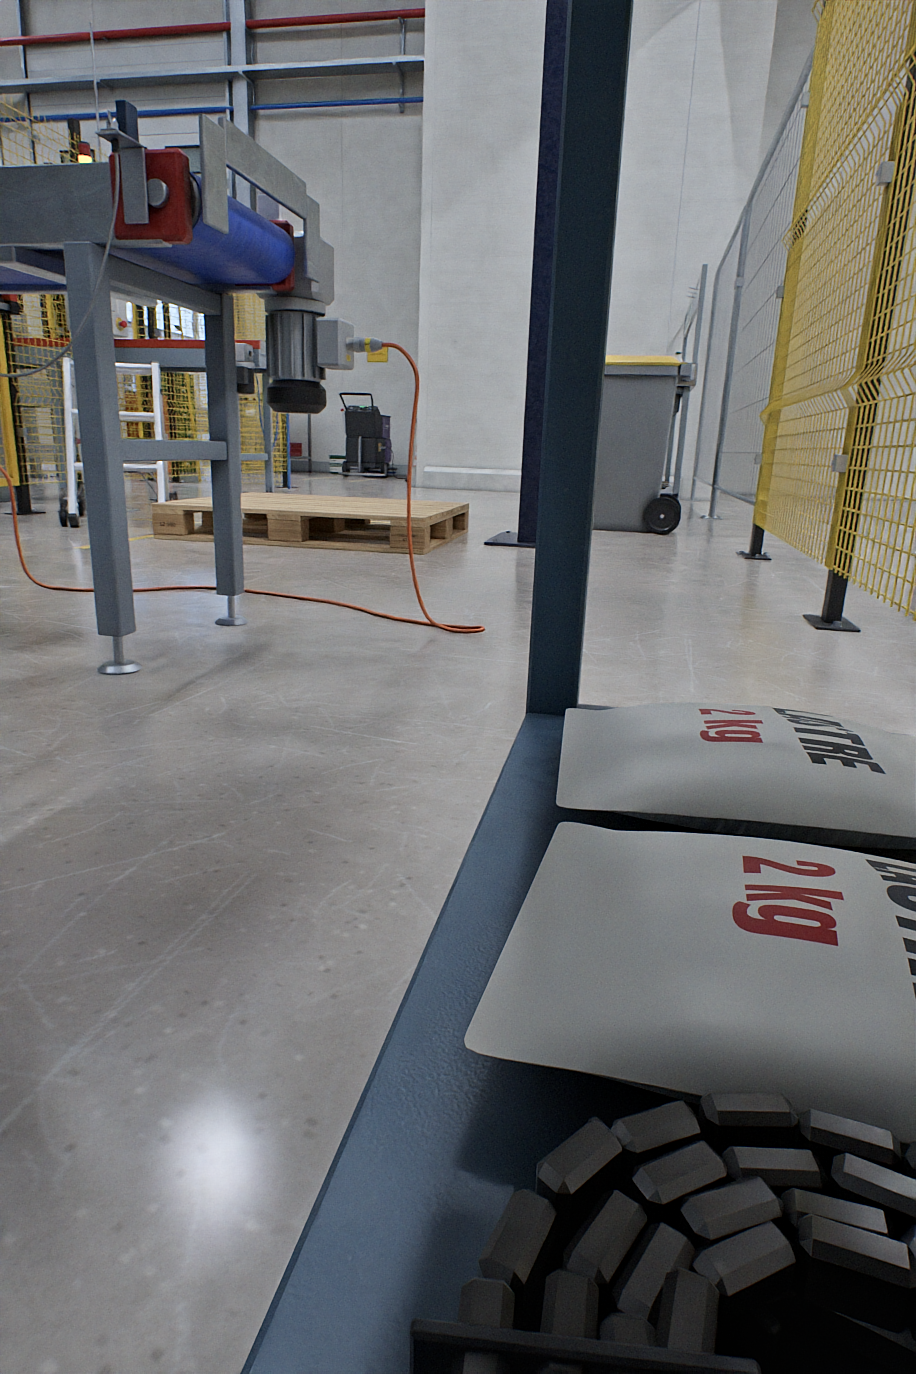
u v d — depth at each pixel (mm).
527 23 7179
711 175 7197
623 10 514
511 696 1462
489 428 8167
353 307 11022
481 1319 160
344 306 11043
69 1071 567
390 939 732
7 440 4207
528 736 597
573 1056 244
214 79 10484
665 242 7410
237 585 1920
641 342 7671
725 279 6415
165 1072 569
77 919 744
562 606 623
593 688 1529
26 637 1755
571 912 316
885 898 288
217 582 1915
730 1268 173
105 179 1306
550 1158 196
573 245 555
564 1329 158
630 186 7349
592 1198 198
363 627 1966
